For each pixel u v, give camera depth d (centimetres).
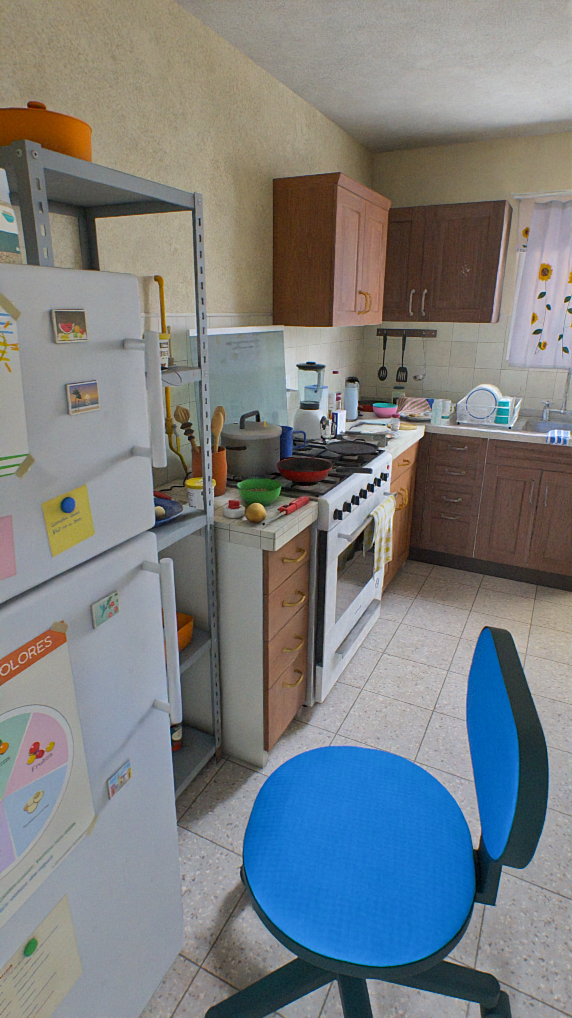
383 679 245.7
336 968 96.5
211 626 180.6
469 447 320.6
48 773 87.8
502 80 238.4
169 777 120.1
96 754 97.6
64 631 86.2
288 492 204.8
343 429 291.3
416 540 351.3
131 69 167.8
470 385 364.7
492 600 313.7
